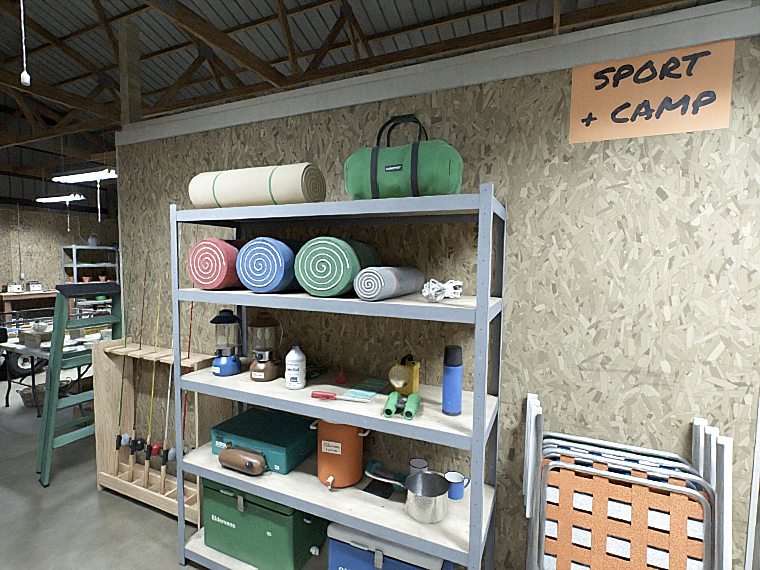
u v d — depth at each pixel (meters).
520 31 2.754
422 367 1.858
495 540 1.762
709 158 1.365
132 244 2.695
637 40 1.416
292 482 1.743
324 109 1.982
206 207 1.898
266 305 1.639
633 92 1.445
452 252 1.765
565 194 1.560
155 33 5.763
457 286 1.617
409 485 1.614
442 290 1.417
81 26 5.838
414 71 1.766
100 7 4.372
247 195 1.757
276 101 2.096
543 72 1.564
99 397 2.550
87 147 8.815
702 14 1.333
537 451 1.456
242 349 2.314
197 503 2.181
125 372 2.701
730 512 1.231
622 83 1.457
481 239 1.251
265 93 6.722
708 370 1.402
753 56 1.301
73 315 5.559
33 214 7.834
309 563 1.859
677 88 1.390
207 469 1.847
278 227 2.147
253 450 1.852
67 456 3.009
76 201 8.656
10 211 7.499
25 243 7.734
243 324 2.299
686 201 1.399
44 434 2.606
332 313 2.051
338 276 1.521
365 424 1.473
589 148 1.516
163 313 2.604
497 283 1.679
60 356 2.526
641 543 1.325
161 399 2.665
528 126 1.602
